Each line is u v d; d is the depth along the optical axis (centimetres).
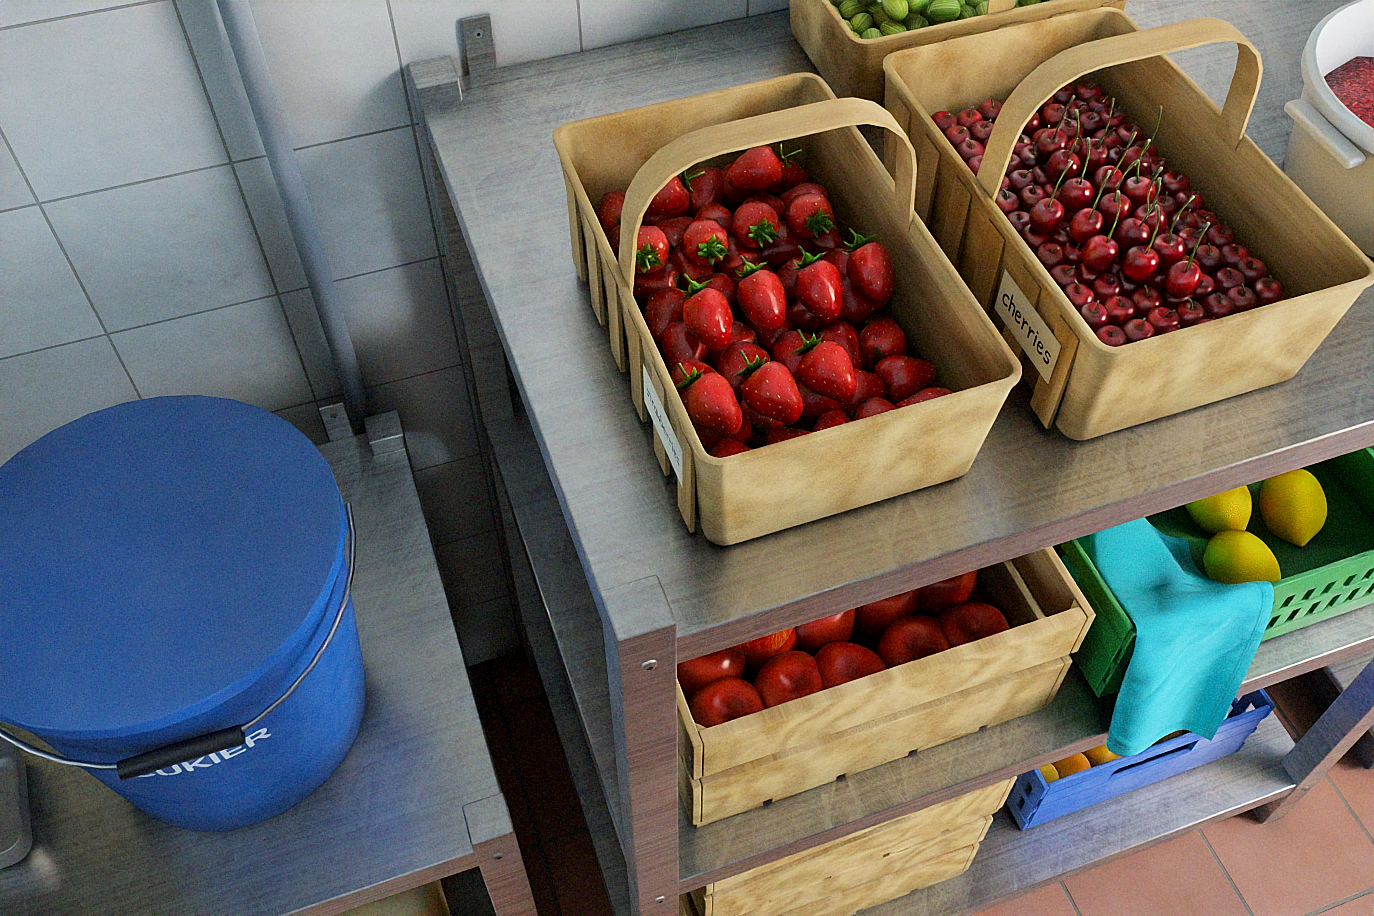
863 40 93.0
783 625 74.5
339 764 104.4
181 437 93.6
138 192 102.0
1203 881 157.0
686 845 104.7
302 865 99.5
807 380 73.7
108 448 93.0
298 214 104.9
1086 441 80.0
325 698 95.0
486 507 149.2
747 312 77.3
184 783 90.6
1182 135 88.3
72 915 97.1
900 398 76.7
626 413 81.4
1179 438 80.2
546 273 89.3
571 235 86.8
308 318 118.0
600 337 85.5
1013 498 77.2
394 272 117.3
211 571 86.4
